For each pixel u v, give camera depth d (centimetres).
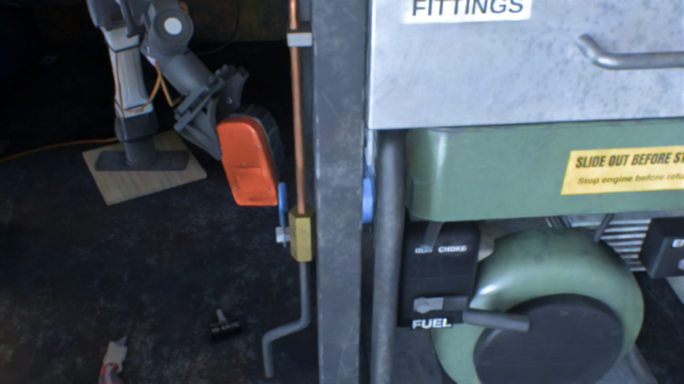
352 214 60.1
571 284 76.6
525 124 62.7
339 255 62.8
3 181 151.0
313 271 127.8
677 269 76.3
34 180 151.3
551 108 54.6
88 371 109.1
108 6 125.5
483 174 65.5
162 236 135.9
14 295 122.7
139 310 119.8
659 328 116.4
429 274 74.1
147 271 127.8
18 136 166.1
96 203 144.6
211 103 102.7
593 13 50.1
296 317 118.4
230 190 148.3
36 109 176.7
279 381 107.5
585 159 65.3
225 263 129.5
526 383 82.1
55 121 171.8
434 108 53.7
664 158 66.0
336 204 59.3
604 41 51.5
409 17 49.1
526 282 76.3
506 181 66.2
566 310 75.9
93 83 188.3
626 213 83.0
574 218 82.2
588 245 78.4
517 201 67.8
